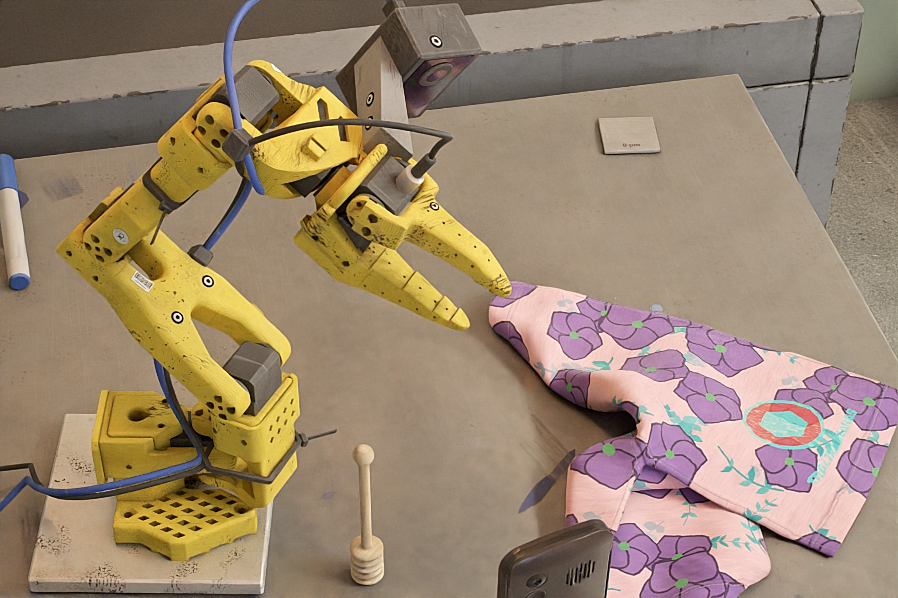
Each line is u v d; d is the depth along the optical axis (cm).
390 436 124.1
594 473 118.1
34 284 135.3
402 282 97.8
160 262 108.1
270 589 114.4
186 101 151.2
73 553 114.6
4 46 158.8
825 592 114.3
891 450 123.3
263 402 109.5
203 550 114.3
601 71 157.8
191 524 114.1
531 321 129.1
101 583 113.2
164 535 113.4
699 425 121.2
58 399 126.5
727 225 140.7
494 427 124.8
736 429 121.8
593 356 128.5
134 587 113.4
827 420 123.2
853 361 129.7
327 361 129.5
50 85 150.4
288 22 161.7
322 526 118.2
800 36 159.7
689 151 147.5
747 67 160.7
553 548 96.2
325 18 162.2
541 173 145.3
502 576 96.6
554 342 128.0
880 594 114.2
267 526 116.4
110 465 113.3
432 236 94.3
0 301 133.9
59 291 134.8
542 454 122.9
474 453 123.0
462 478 121.3
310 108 96.2
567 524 116.5
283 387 110.9
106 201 107.3
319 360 129.5
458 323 97.8
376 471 121.7
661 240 139.3
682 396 122.6
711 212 141.8
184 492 116.2
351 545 113.5
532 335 128.3
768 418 123.6
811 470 120.0
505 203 142.5
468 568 115.7
